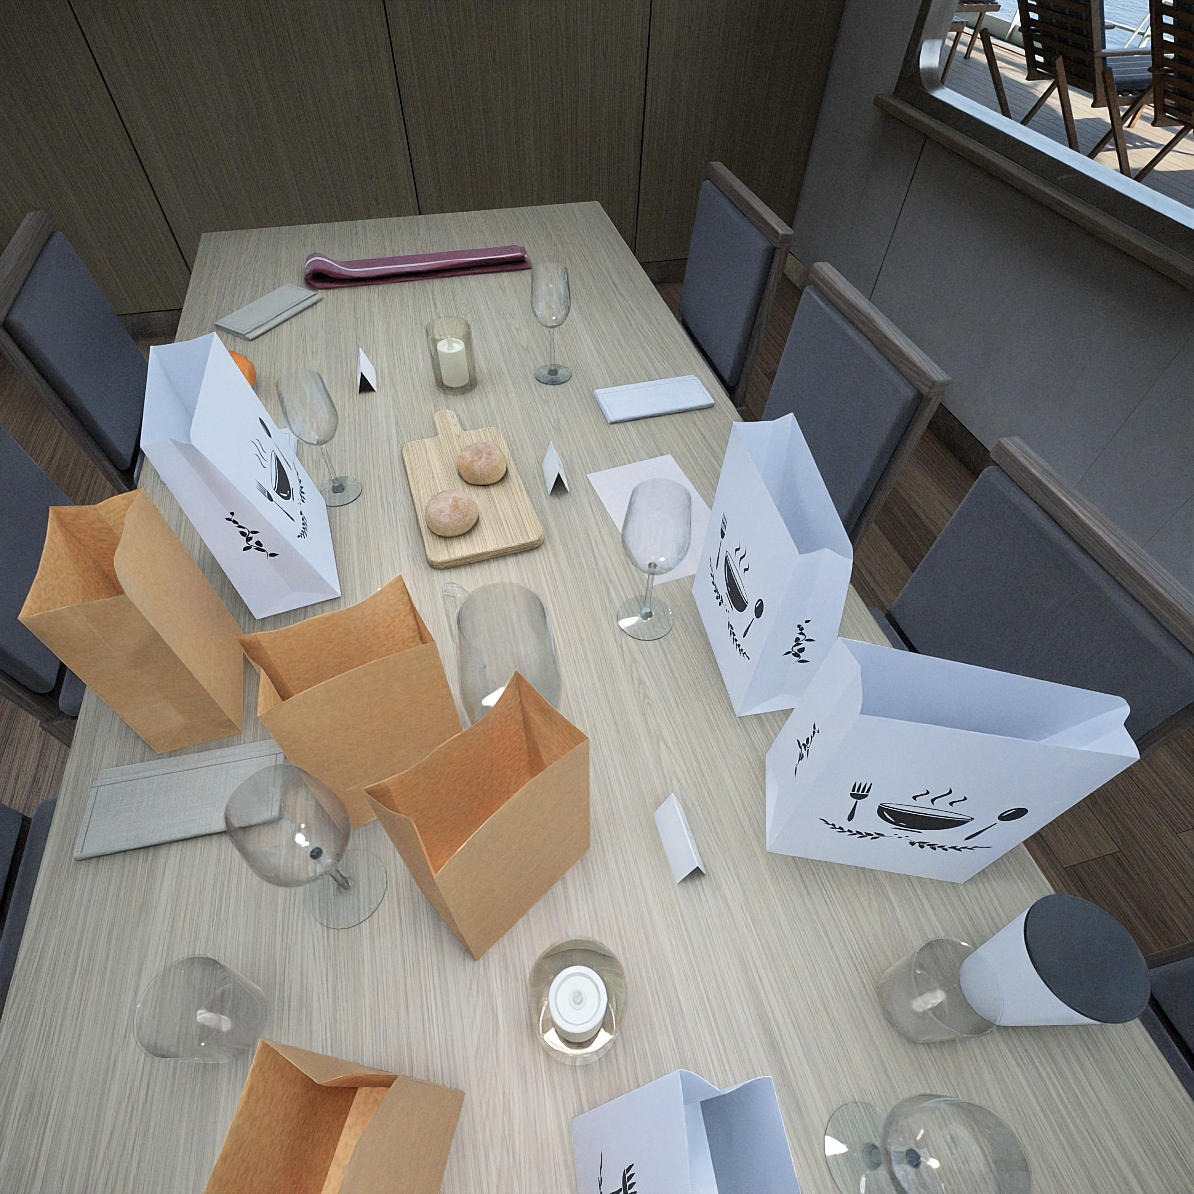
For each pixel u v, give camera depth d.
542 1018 0.597
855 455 1.252
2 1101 0.552
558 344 1.318
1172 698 0.781
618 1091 0.565
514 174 2.579
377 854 0.685
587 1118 0.502
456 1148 0.539
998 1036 0.596
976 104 2.075
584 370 1.261
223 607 0.807
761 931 0.647
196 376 0.804
